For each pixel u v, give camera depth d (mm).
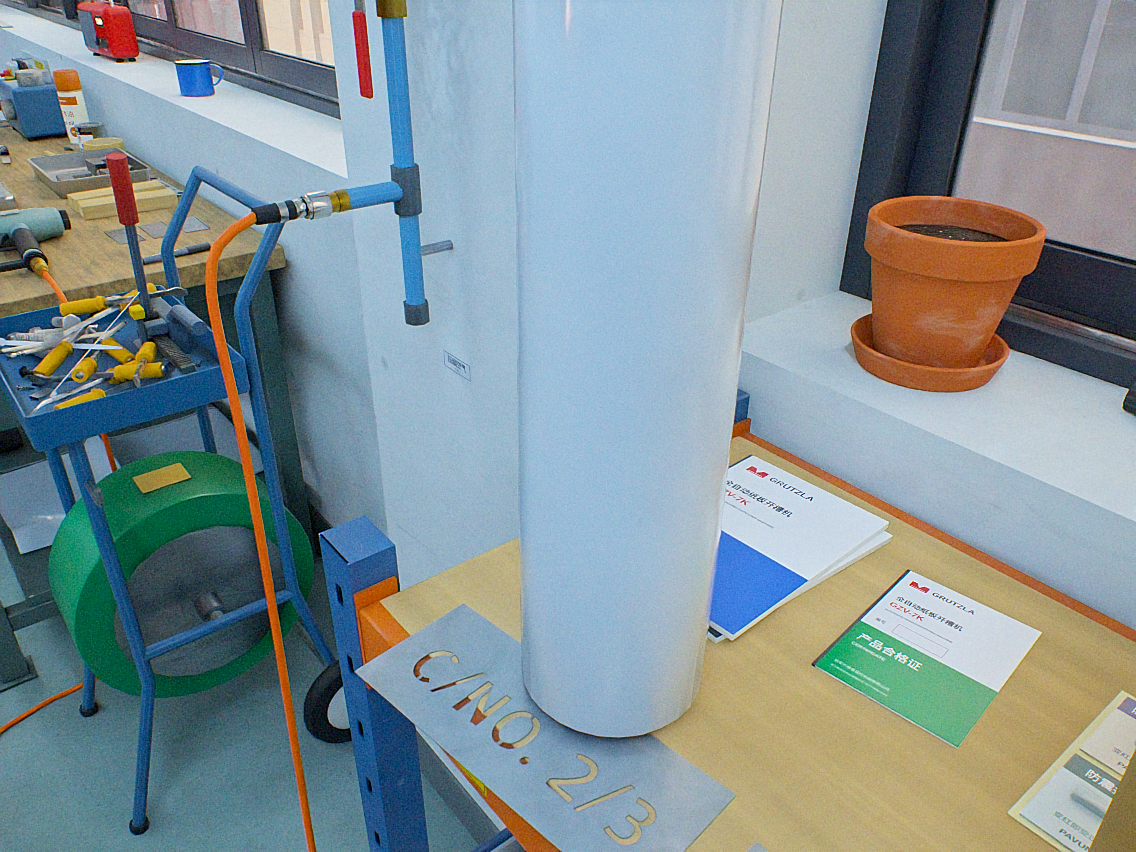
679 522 485
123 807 1607
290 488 2106
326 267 1720
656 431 451
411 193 927
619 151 384
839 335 960
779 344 938
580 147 389
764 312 1001
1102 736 573
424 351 1132
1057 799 531
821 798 533
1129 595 684
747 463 841
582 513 480
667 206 395
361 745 788
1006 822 520
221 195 2078
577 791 535
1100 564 694
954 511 783
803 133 920
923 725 580
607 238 404
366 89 860
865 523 758
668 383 439
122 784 1649
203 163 2109
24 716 1780
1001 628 660
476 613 673
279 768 1683
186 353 1447
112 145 2399
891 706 594
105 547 1316
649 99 372
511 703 595
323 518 2217
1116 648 646
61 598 1483
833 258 1045
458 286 1014
